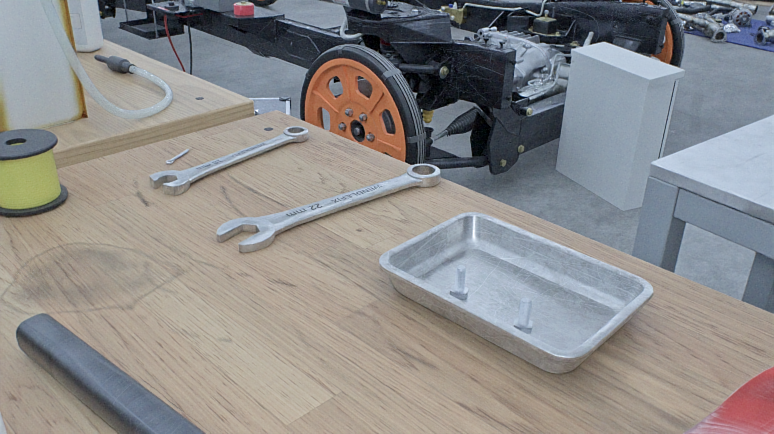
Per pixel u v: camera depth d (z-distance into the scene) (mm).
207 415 440
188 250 615
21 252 606
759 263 1056
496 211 695
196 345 501
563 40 3314
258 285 570
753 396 406
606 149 2626
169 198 703
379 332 519
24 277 572
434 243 598
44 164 661
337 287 570
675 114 3569
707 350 510
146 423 393
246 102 967
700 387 474
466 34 4964
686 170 746
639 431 437
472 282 574
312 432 430
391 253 564
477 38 3400
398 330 522
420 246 586
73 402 447
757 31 5243
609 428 439
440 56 2531
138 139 871
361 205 699
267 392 460
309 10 5539
